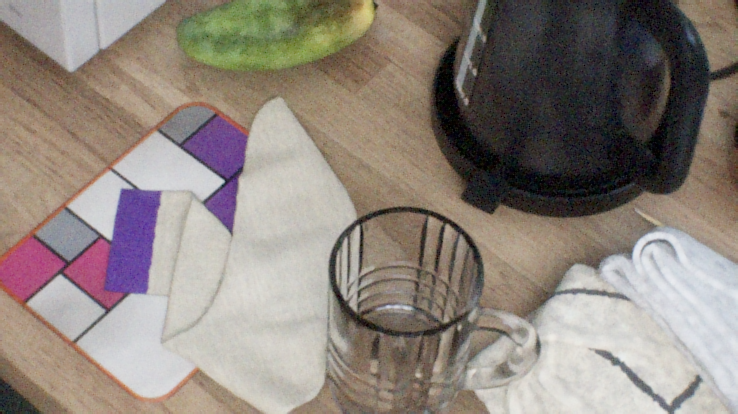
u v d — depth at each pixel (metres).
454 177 1.298
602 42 1.165
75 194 1.272
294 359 1.196
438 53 1.365
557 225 1.277
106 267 1.238
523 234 1.271
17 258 1.238
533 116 1.222
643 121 1.246
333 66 1.352
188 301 1.221
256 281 1.220
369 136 1.315
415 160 1.305
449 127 1.300
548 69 1.188
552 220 1.280
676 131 1.154
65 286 1.227
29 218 1.259
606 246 1.269
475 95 1.252
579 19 1.150
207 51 1.313
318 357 1.201
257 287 1.219
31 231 1.252
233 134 1.310
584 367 1.145
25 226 1.255
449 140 1.288
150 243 1.248
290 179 1.279
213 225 1.249
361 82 1.345
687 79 1.119
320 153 1.292
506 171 1.252
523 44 1.184
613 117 1.222
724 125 1.338
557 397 1.140
